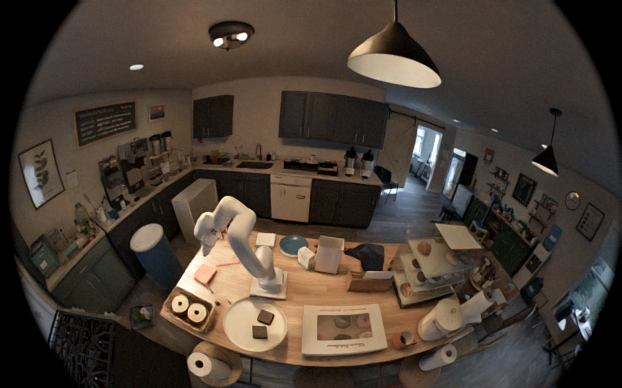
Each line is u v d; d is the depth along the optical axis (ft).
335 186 8.161
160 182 5.629
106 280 1.885
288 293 2.645
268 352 1.565
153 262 3.242
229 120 8.342
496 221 7.062
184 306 1.683
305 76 7.555
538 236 3.422
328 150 9.444
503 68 1.094
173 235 6.365
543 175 3.327
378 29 2.005
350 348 1.577
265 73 6.772
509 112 2.547
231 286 2.531
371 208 8.621
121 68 1.378
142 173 5.338
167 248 3.932
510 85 1.370
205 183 7.280
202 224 1.901
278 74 7.130
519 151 5.282
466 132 11.290
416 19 1.272
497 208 7.076
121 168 3.865
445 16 0.877
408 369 1.601
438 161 14.631
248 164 9.398
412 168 23.335
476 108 4.303
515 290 2.138
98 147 2.341
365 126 7.723
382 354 1.569
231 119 8.540
